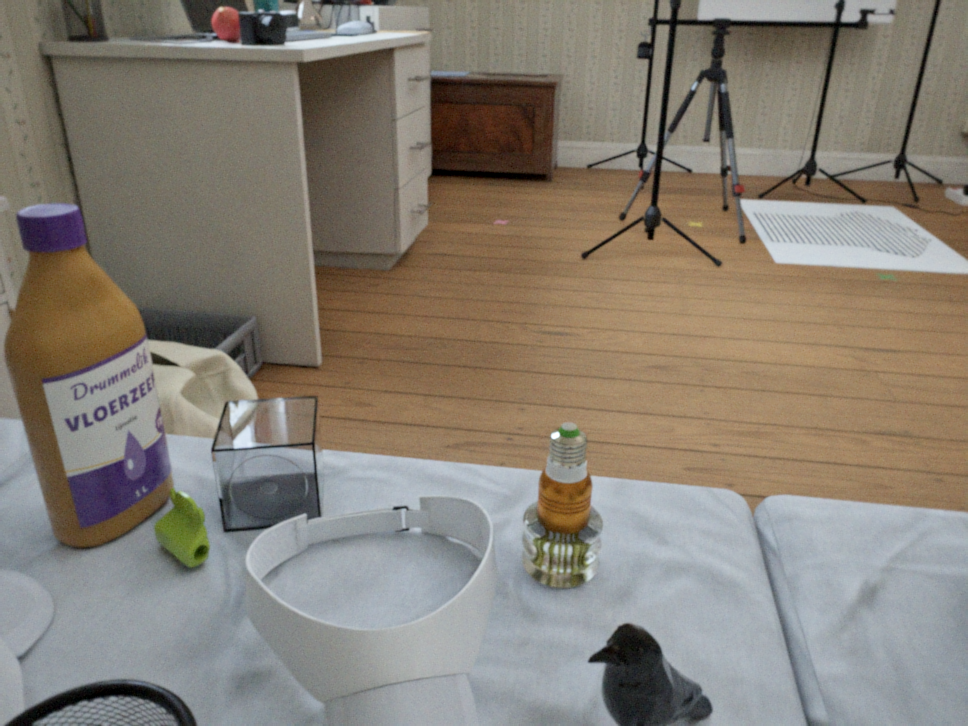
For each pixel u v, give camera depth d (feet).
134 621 1.690
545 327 7.120
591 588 1.814
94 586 1.789
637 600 1.777
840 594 1.810
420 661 1.415
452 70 14.003
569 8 13.283
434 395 5.847
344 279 8.277
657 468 4.961
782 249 9.513
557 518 1.760
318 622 1.441
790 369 6.364
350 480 2.214
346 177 8.174
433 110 12.788
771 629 1.707
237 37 5.681
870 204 11.893
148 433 1.964
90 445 1.809
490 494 2.159
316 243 8.539
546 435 5.323
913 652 1.644
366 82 7.737
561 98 13.909
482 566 1.603
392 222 8.301
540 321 7.254
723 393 5.947
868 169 13.556
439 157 13.098
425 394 5.857
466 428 5.394
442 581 1.822
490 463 4.986
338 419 5.484
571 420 5.522
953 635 1.688
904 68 12.868
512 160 12.928
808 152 13.615
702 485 4.791
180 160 5.684
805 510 2.108
